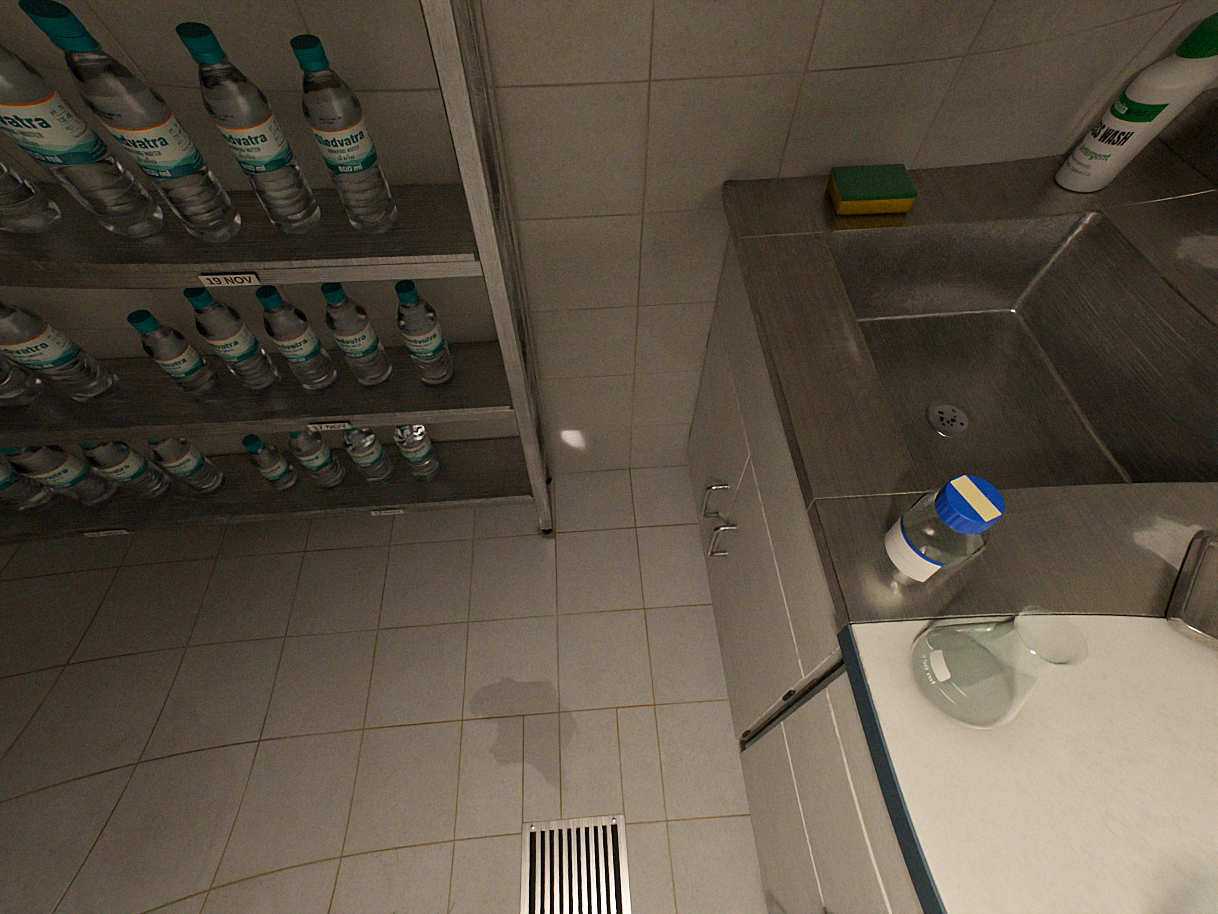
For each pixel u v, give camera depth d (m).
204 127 0.868
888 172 0.928
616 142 0.915
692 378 1.386
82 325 1.151
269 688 1.402
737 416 1.064
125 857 1.268
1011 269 0.998
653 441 1.593
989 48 0.857
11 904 1.262
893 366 1.010
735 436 1.087
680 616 1.478
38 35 0.803
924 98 0.899
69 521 1.416
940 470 0.903
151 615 1.499
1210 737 0.557
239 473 1.477
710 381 1.270
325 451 1.352
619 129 0.900
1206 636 0.582
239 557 1.573
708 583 1.522
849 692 0.667
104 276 0.845
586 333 1.242
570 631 1.461
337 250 0.865
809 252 0.885
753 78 0.855
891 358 1.019
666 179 0.970
